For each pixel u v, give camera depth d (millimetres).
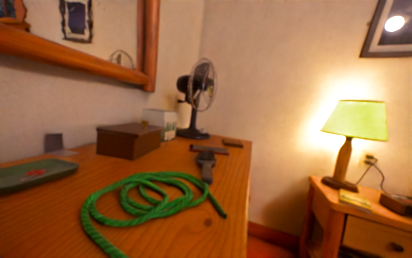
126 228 274
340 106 1189
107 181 401
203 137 938
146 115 786
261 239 1602
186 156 629
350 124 1123
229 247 262
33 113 501
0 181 361
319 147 1419
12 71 455
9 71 451
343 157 1230
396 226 976
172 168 509
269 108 1478
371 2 1266
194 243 260
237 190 429
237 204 370
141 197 353
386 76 1282
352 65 1317
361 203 1031
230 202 374
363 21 1283
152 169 486
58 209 304
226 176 501
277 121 1473
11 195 333
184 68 1334
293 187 1500
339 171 1246
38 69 497
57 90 542
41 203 316
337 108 1203
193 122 992
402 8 1228
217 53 1541
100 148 548
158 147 688
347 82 1333
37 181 357
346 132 1125
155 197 358
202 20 1539
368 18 1276
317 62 1364
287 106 1443
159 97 1058
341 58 1328
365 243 1028
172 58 1139
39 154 529
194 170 513
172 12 1067
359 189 1284
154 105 1020
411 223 964
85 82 615
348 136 1115
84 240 250
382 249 1013
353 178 1389
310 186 1396
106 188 345
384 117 1114
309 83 1389
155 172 448
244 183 472
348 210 1022
